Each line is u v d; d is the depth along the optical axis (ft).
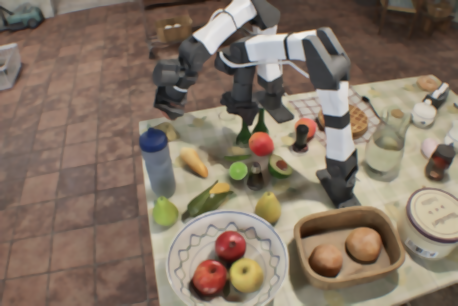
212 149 3.706
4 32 13.352
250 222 2.765
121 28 12.441
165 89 3.402
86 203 6.478
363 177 3.326
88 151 7.550
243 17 3.088
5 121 8.583
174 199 3.236
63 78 9.996
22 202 6.535
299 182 3.321
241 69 3.073
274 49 2.686
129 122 8.230
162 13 13.297
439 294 3.390
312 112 4.100
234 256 2.564
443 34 11.472
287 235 2.900
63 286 5.231
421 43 10.904
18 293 5.126
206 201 2.969
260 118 3.617
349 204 3.056
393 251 2.606
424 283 2.484
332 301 2.452
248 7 3.025
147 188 3.347
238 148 3.701
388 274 2.571
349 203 3.064
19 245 5.799
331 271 2.519
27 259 5.591
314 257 2.586
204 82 9.356
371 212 2.798
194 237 2.762
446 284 2.485
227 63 3.036
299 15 12.632
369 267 2.609
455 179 3.236
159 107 3.388
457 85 8.979
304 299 2.481
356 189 3.221
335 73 2.394
